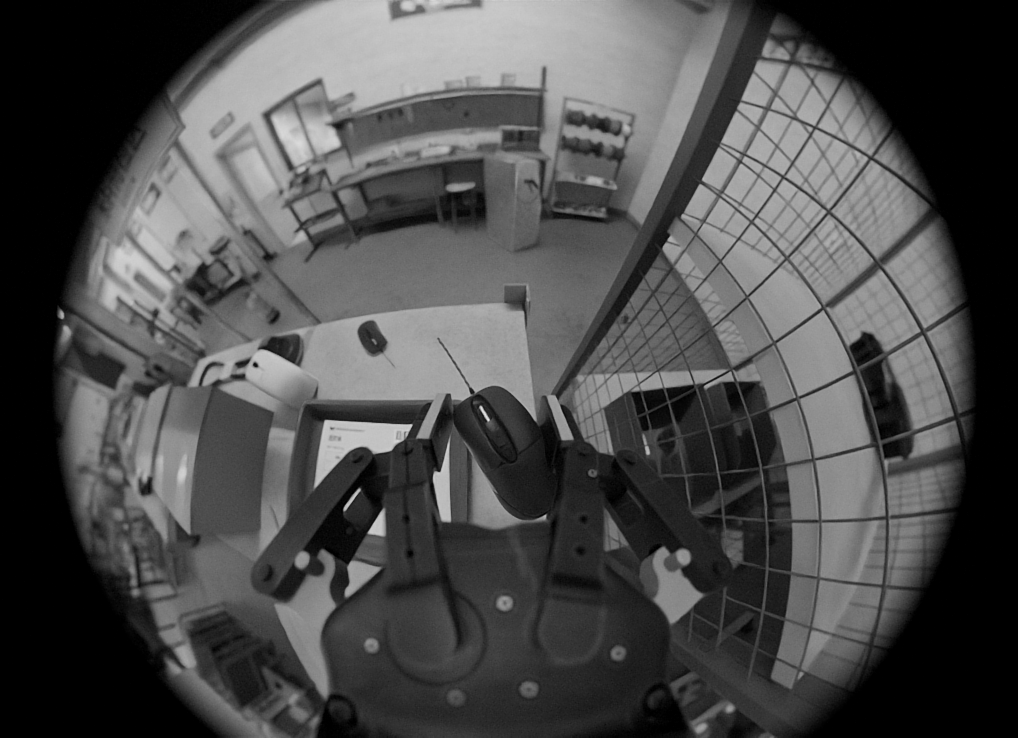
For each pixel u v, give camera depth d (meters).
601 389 0.624
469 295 1.579
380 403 0.238
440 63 0.626
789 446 0.084
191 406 0.114
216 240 1.150
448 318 0.336
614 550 0.919
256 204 1.242
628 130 1.158
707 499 0.419
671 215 0.174
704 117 0.063
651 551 0.052
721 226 1.119
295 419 0.252
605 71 0.697
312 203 1.652
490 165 1.239
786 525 0.646
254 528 0.158
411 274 1.682
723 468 0.399
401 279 1.655
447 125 1.302
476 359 0.307
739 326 0.131
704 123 0.067
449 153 1.296
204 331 1.457
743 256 0.163
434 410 0.092
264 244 1.793
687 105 0.686
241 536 0.151
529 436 0.100
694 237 0.155
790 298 0.148
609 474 0.070
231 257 1.234
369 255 1.838
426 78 0.752
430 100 0.991
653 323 1.568
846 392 0.093
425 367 0.299
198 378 0.257
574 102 1.102
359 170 1.429
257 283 1.805
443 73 0.738
